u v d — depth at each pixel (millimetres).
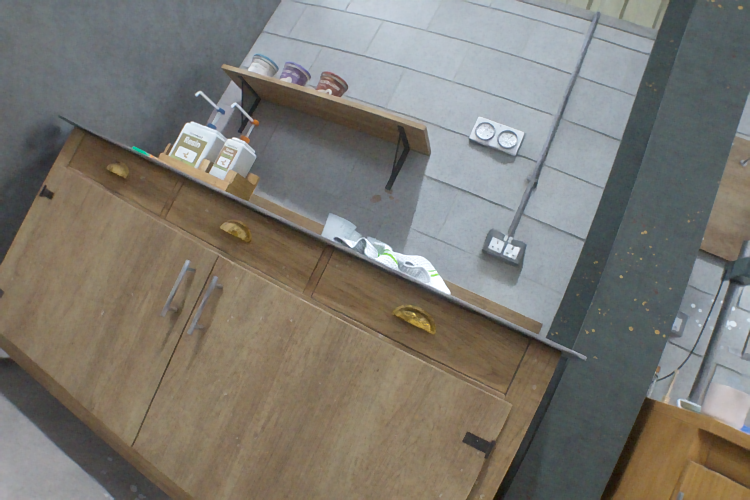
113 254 1050
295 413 859
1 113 1111
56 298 1068
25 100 1153
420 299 878
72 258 1082
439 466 778
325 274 933
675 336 1307
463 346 839
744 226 1318
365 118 1565
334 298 917
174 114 1718
